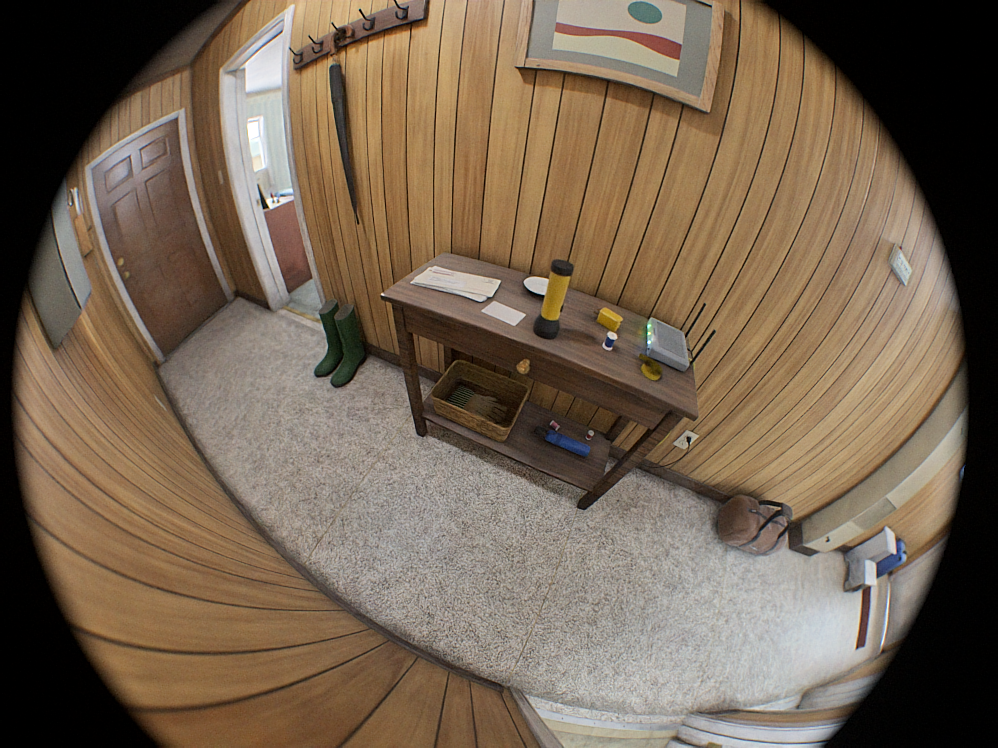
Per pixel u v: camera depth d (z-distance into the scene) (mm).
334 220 1029
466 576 960
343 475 1161
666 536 1087
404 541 1020
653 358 670
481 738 286
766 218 410
